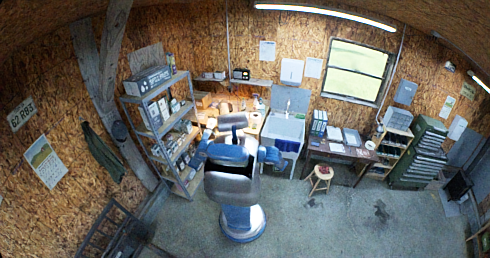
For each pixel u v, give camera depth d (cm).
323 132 218.7
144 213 177.1
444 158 146.8
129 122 155.0
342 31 164.9
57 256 43.4
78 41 70.5
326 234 180.2
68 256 57.1
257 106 228.9
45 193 54.5
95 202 110.9
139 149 175.4
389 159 229.1
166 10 159.8
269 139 211.4
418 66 144.9
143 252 149.9
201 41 227.3
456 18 24.0
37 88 46.8
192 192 225.1
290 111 259.5
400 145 189.1
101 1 54.2
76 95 86.7
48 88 57.5
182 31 203.1
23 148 36.9
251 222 162.0
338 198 223.0
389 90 184.6
